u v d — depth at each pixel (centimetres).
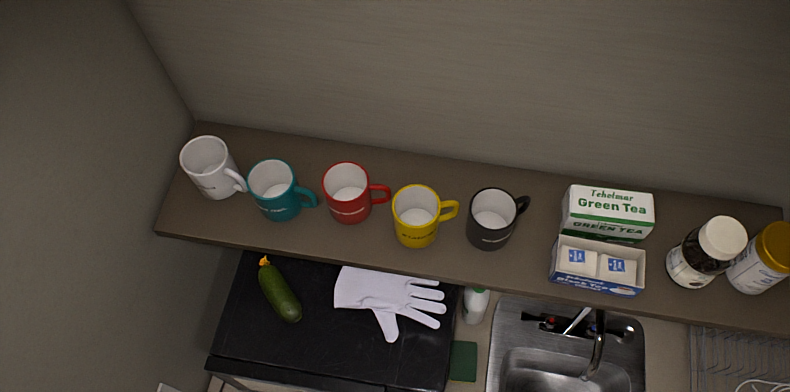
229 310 123.5
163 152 106.8
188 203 108.0
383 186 100.2
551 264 100.8
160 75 101.8
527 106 94.2
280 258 128.7
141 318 108.1
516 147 105.3
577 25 77.2
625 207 98.8
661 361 146.0
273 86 101.7
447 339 120.6
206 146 105.8
